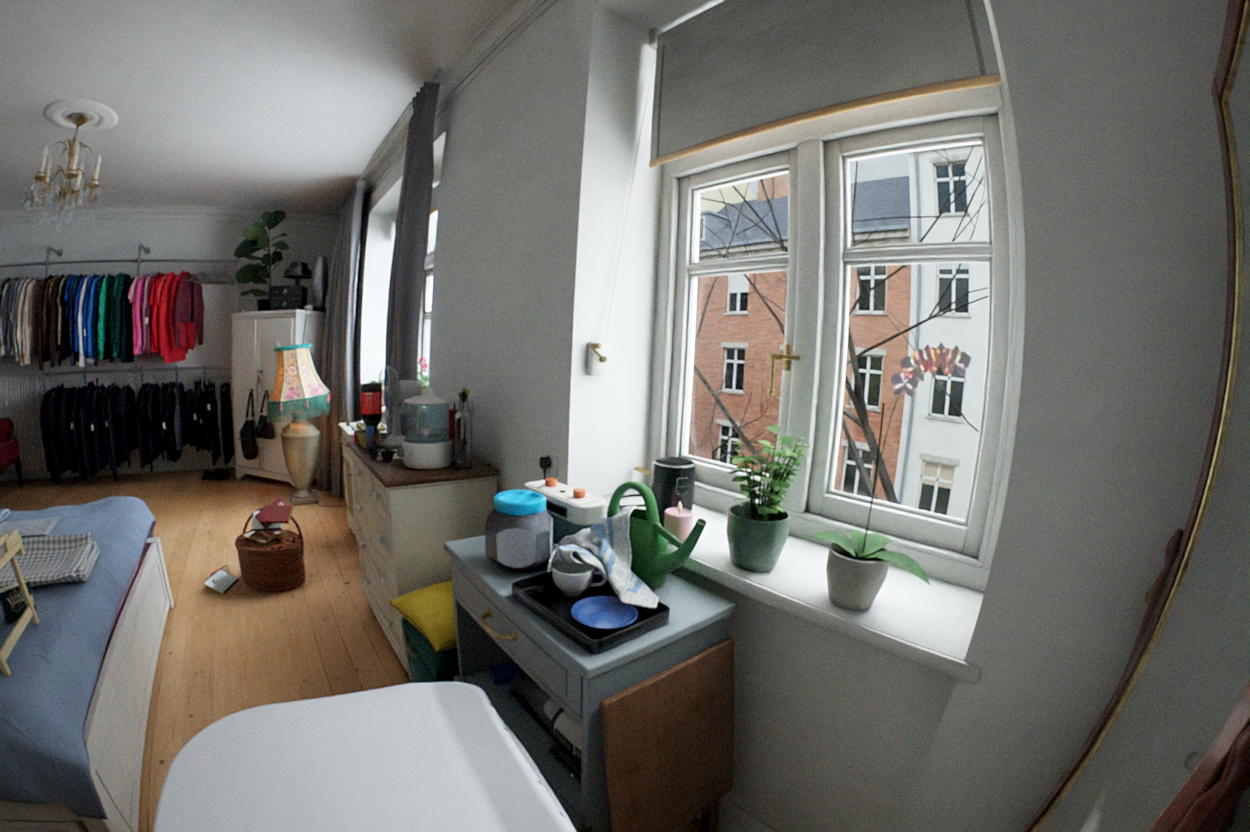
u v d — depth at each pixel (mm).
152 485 3367
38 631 642
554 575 942
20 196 2095
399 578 1561
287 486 3921
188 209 3636
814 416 1181
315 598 2162
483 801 550
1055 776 465
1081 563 493
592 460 1500
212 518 2926
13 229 2345
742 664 1045
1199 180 321
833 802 836
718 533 1230
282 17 1404
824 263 1140
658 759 783
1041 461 547
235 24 1347
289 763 538
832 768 848
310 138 2692
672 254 1521
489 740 659
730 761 914
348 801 500
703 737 860
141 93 1586
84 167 2135
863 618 786
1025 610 553
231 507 3207
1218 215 309
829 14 931
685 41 1306
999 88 726
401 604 1423
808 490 1215
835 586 828
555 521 1201
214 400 3944
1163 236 382
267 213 3851
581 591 948
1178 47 282
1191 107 300
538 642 860
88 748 572
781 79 1062
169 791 397
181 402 3742
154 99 1692
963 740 600
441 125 2319
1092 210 458
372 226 3744
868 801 773
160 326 3283
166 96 1710
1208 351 349
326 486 3913
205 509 3069
